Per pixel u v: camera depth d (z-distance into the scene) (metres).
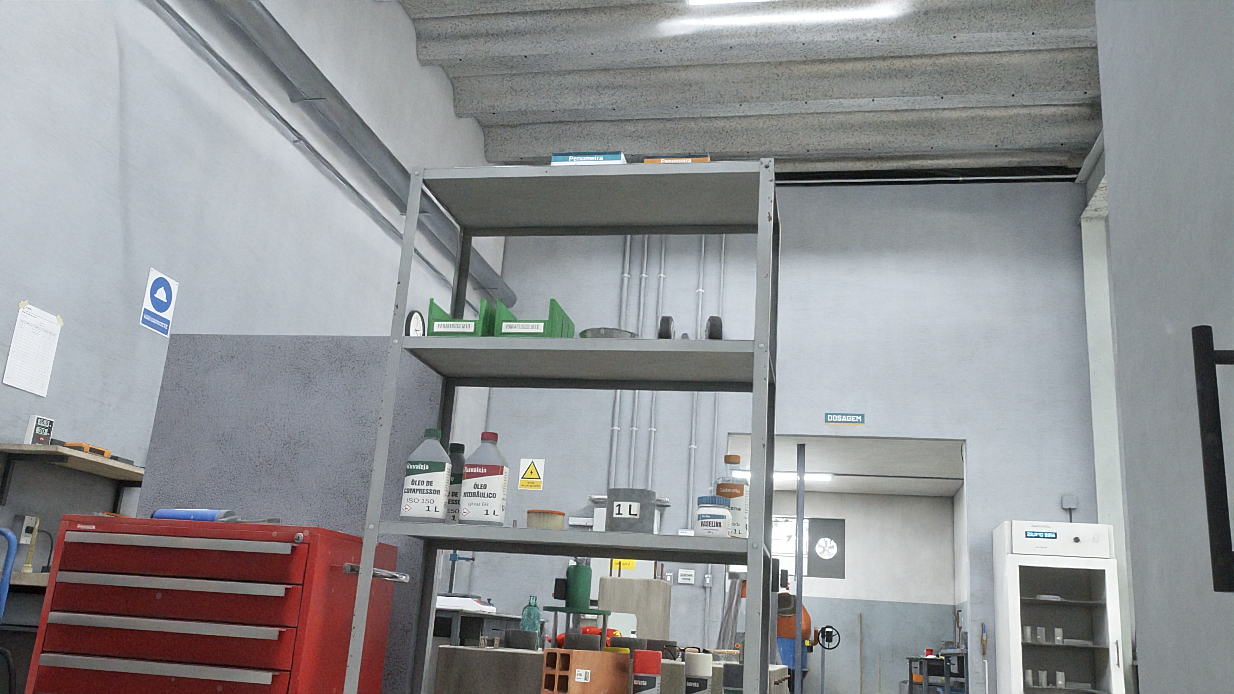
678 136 8.235
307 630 2.340
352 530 2.995
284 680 2.312
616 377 2.810
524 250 9.033
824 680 13.597
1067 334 7.963
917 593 13.678
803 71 7.322
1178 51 0.852
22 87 3.682
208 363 3.237
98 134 4.065
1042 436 7.791
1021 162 8.402
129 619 2.386
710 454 8.228
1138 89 0.963
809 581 13.978
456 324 2.631
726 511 2.371
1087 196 8.196
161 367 4.463
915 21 6.482
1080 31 6.338
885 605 13.712
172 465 3.162
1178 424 0.841
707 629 7.835
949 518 13.863
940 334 8.147
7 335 3.628
